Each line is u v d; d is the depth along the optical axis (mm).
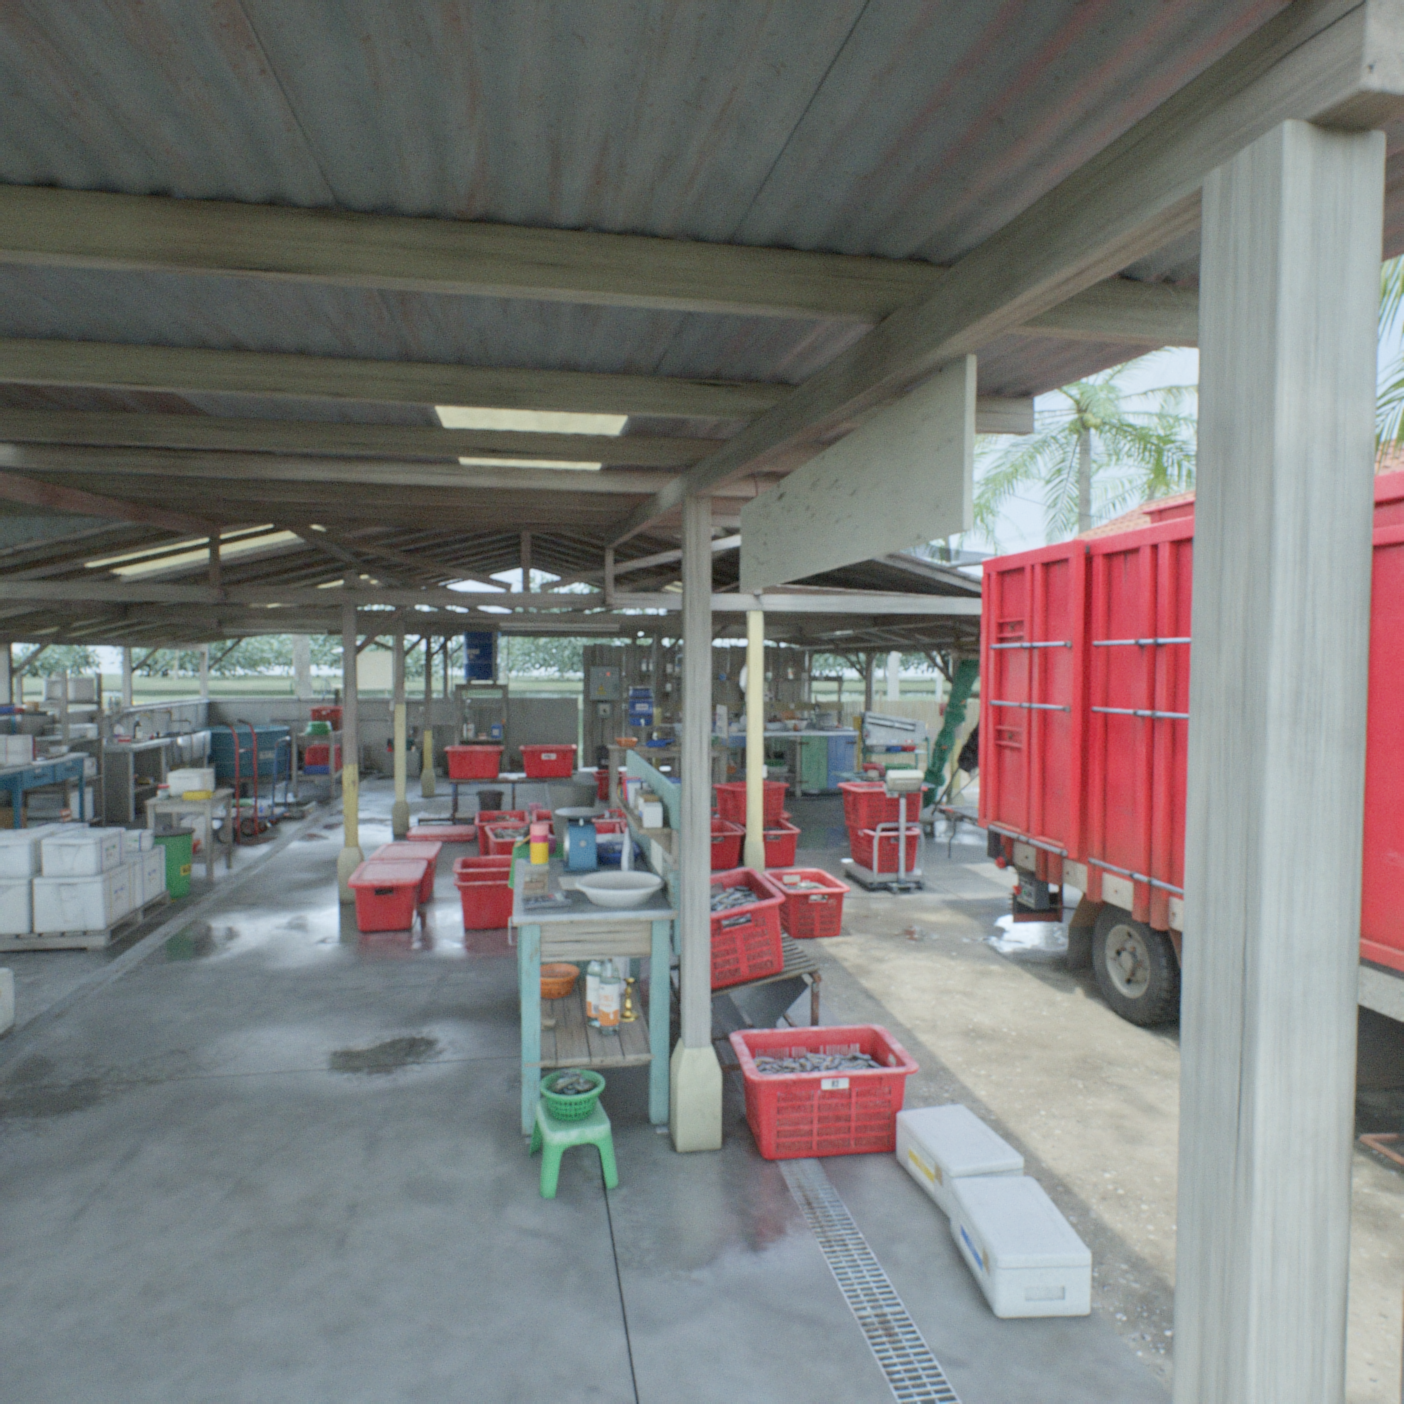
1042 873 5226
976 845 9160
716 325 2008
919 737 12938
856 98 1068
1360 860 749
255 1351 2376
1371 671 3237
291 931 6093
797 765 12487
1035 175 1254
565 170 1277
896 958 5603
